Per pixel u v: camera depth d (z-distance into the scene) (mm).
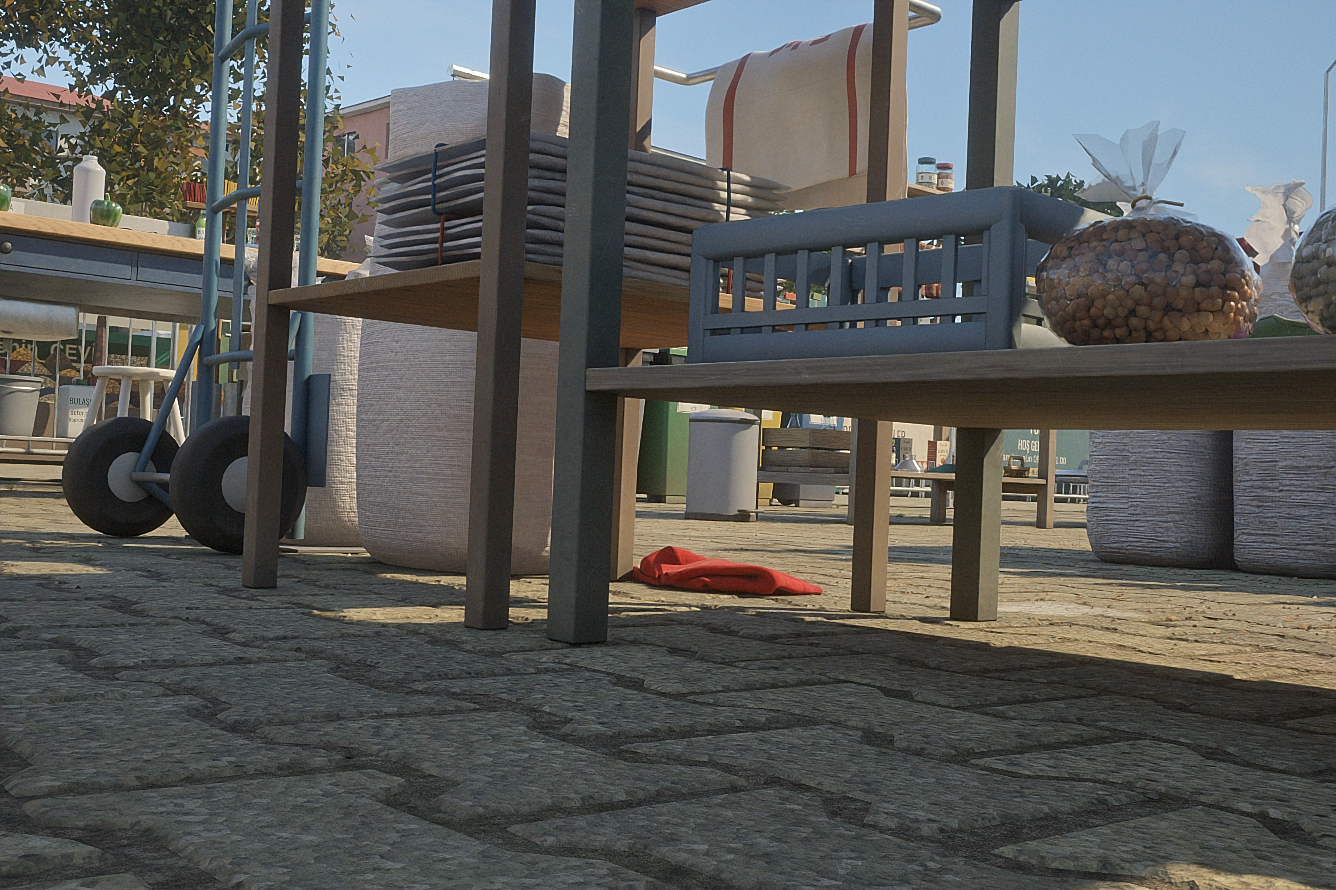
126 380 5100
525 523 1874
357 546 2339
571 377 1168
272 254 1549
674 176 1485
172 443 2450
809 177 1741
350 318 2299
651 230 1460
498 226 1234
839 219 1067
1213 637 1442
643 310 1454
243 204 2326
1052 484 5959
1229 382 816
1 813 547
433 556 1897
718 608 1573
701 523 4659
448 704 833
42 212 6540
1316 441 2709
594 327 1162
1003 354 863
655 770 666
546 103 1891
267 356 1546
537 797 599
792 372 990
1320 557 2711
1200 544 2920
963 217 991
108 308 6717
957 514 1528
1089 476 3070
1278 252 2786
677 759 707
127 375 5099
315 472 2188
